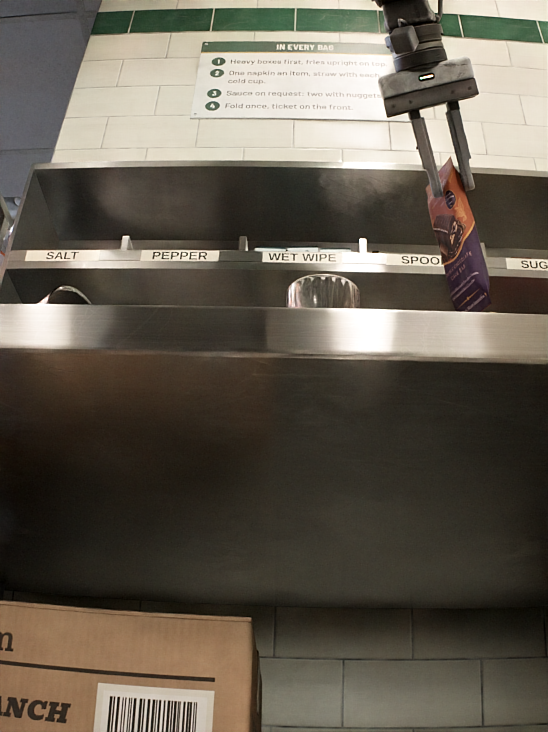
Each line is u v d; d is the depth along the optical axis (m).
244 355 0.548
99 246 1.503
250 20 1.858
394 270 1.217
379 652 1.132
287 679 1.115
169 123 1.679
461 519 0.809
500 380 0.564
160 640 0.597
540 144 1.636
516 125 1.665
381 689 1.105
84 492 0.781
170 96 1.724
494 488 0.736
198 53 1.799
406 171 1.325
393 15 0.884
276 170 1.336
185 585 1.063
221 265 1.227
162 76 1.760
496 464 0.689
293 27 1.840
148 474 0.733
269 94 1.710
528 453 0.668
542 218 1.405
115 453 0.696
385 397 0.591
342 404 0.602
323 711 1.091
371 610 1.164
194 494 0.771
